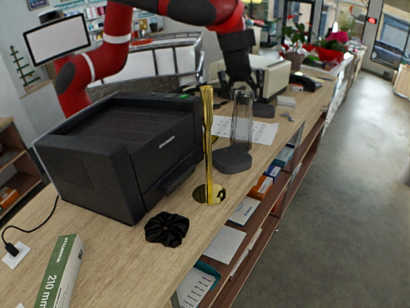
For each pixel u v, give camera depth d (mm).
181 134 576
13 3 1775
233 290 1472
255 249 1603
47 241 635
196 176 718
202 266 1062
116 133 532
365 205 1969
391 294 1542
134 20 4105
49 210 701
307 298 1566
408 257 1685
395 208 1957
